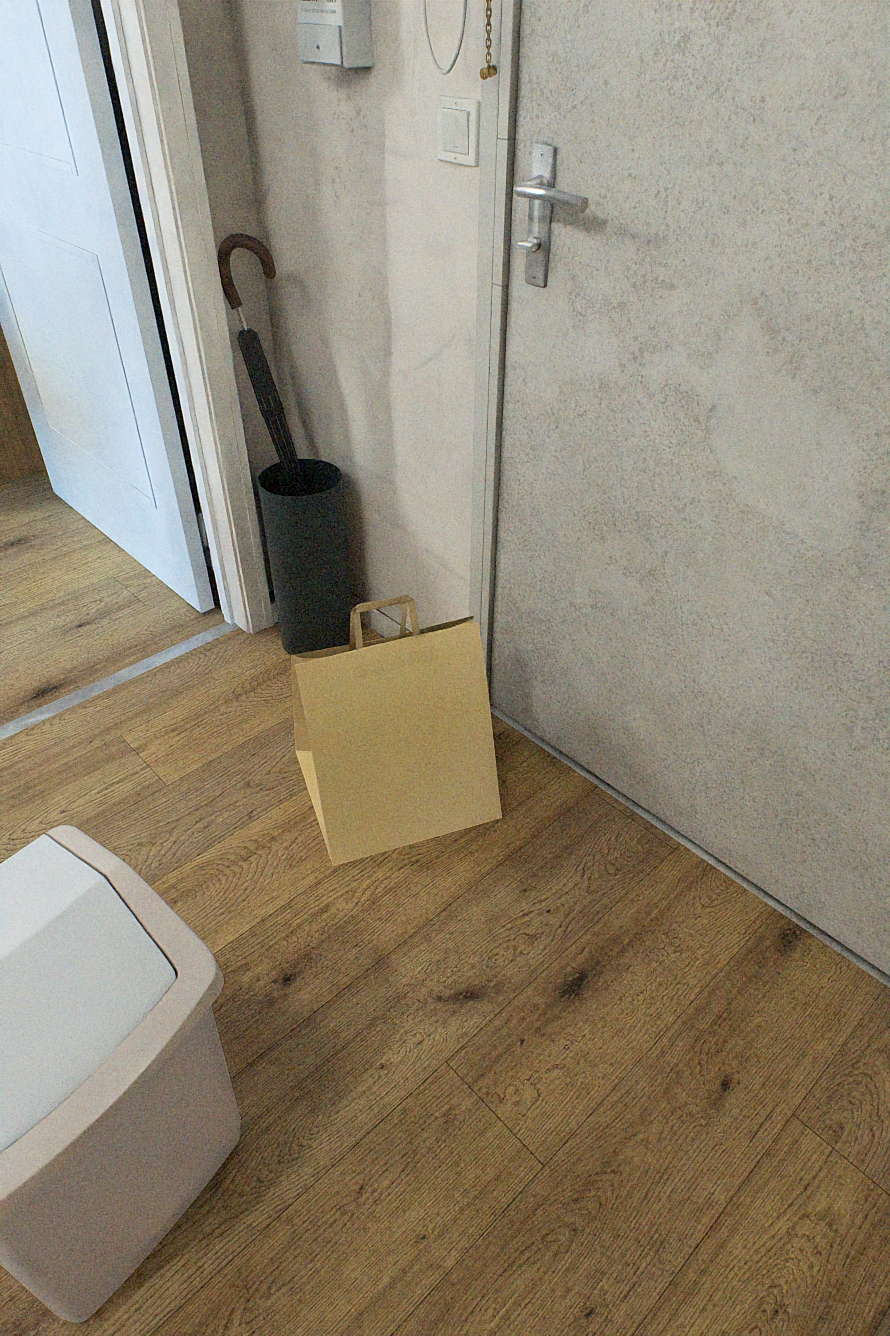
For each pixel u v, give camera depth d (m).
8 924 0.877
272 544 1.879
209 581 2.321
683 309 1.161
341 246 1.625
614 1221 1.136
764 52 0.954
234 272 1.802
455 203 1.374
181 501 1.998
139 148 1.510
